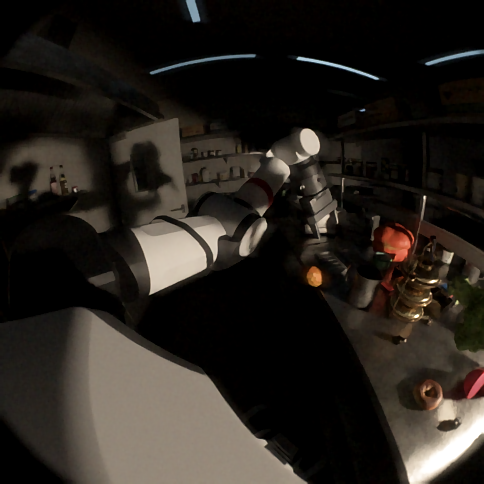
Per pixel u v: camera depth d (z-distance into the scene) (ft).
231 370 3.679
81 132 3.303
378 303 1.735
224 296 6.583
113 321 0.201
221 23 2.750
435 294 1.312
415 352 0.939
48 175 2.540
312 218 1.426
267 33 3.422
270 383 3.244
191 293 6.841
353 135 3.312
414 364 0.832
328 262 2.822
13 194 1.427
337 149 10.198
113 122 4.434
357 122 3.077
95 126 3.758
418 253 2.549
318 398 2.213
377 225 3.410
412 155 13.446
